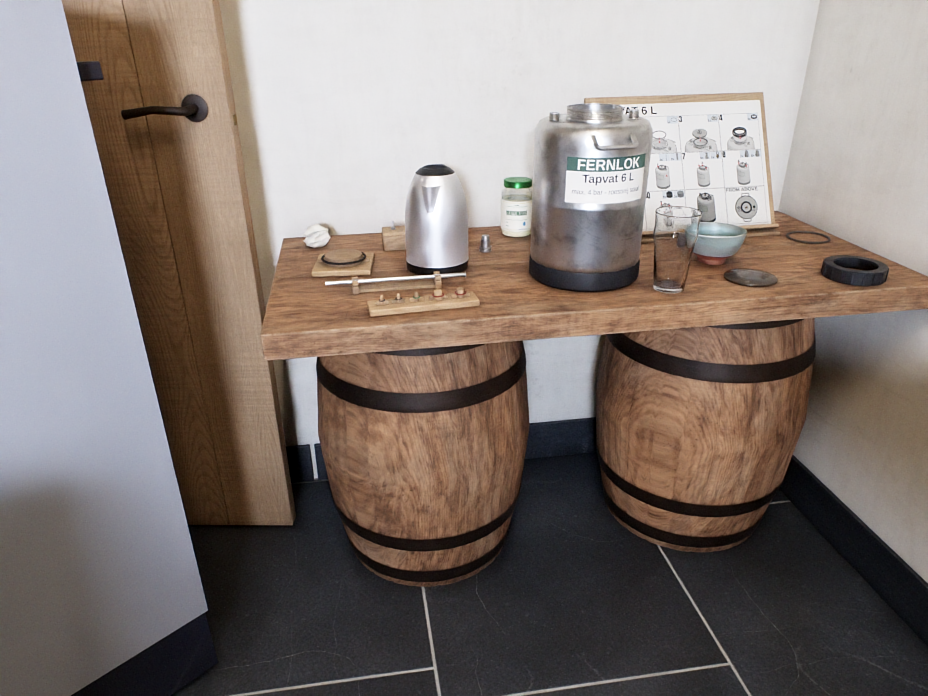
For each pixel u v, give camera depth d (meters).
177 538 1.256
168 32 1.282
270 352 1.176
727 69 1.663
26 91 0.881
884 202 1.479
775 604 1.556
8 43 0.852
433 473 1.416
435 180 1.339
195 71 1.311
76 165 0.949
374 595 1.596
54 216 0.948
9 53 0.856
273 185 1.622
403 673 1.407
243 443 1.693
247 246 1.465
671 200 1.613
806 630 1.489
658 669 1.406
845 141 1.580
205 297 1.520
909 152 1.402
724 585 1.609
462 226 1.386
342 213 1.676
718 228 1.490
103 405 1.079
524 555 1.708
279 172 1.611
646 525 1.715
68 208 0.958
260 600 1.587
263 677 1.402
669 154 1.615
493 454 1.460
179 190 1.414
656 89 1.659
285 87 1.532
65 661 1.165
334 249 1.580
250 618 1.540
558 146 1.218
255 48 1.489
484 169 1.681
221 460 1.717
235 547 1.748
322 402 1.495
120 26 1.279
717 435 1.504
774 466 1.579
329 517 1.848
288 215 1.658
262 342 1.166
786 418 1.520
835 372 1.677
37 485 1.042
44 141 0.912
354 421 1.413
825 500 1.735
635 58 1.619
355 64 1.533
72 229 0.970
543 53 1.583
